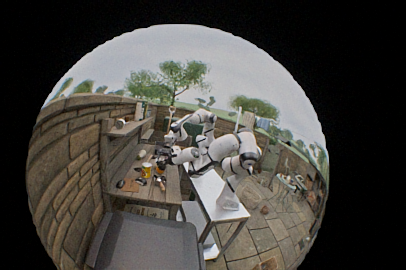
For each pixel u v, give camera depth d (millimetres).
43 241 105
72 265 297
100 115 624
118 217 671
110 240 523
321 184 2253
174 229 680
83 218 579
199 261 540
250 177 4048
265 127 1714
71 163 448
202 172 884
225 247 1221
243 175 962
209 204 1095
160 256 516
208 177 1537
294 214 2430
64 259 244
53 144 280
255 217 2262
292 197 3387
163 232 648
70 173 445
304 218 2220
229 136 670
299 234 1643
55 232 267
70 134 396
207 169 845
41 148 186
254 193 2717
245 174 958
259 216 2300
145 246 548
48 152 247
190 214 1758
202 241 1060
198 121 1217
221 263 1347
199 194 1201
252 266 1242
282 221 2171
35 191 156
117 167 1138
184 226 717
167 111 3891
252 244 1640
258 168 4864
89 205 672
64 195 392
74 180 483
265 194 3198
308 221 2033
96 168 739
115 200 1270
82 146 518
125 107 1032
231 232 1872
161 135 3106
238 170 948
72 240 406
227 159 962
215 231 1867
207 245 1367
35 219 106
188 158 875
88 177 638
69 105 274
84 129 505
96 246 477
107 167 803
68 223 405
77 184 536
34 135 97
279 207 2690
